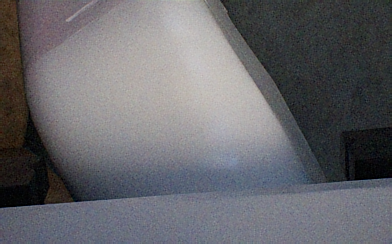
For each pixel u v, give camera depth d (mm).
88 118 165
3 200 155
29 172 160
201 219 111
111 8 173
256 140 161
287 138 165
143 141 163
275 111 170
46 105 169
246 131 161
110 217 114
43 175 168
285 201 114
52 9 186
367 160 154
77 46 171
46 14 186
